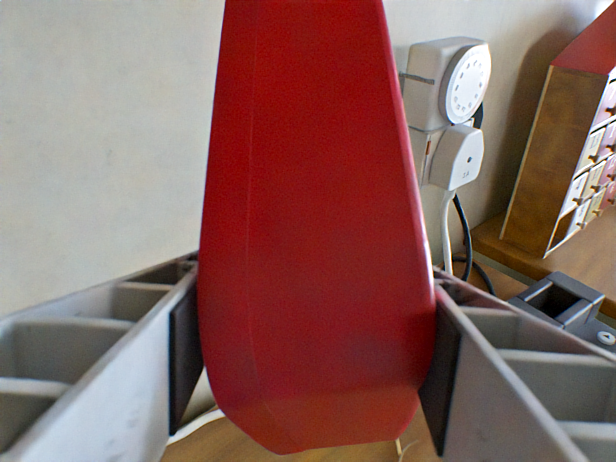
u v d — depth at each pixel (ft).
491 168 2.051
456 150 1.277
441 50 1.165
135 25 0.814
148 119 0.900
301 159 0.279
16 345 0.193
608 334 1.496
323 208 0.261
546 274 1.898
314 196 0.265
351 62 0.322
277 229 0.255
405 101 1.283
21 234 0.830
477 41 1.269
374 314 0.243
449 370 0.220
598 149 1.839
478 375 0.191
